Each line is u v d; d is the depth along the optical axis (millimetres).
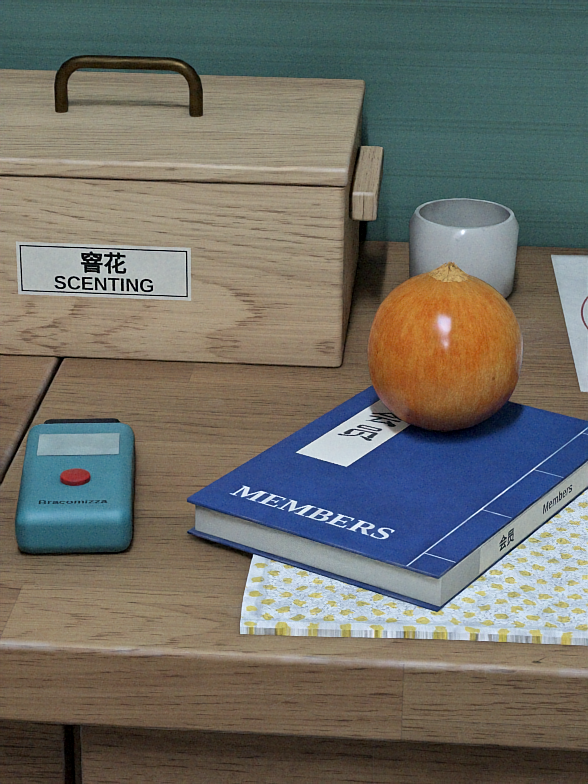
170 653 951
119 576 1018
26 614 981
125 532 1033
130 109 1345
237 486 1059
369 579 999
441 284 1095
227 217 1243
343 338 1292
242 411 1212
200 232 1248
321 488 1058
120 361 1284
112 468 1075
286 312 1264
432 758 984
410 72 1463
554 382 1259
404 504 1041
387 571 991
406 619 972
